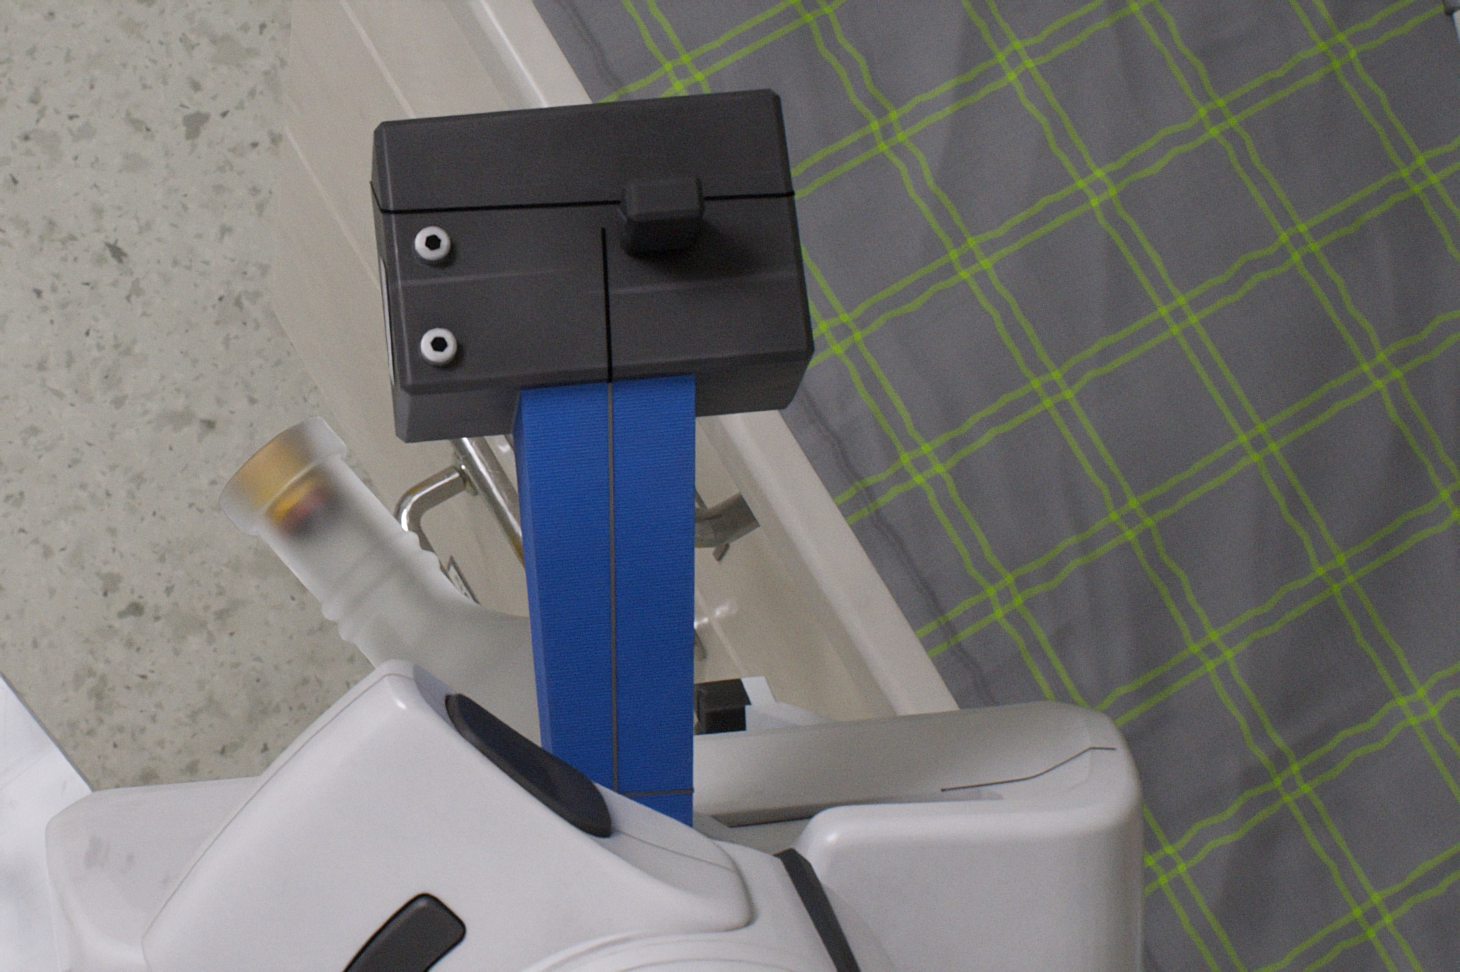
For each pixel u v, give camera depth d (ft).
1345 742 3.435
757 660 4.237
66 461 6.509
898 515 3.483
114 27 6.721
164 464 6.512
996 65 3.602
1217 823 3.413
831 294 3.539
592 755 2.099
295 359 6.566
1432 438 3.513
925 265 3.548
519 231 2.024
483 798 1.939
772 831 2.256
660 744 2.099
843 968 1.927
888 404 3.512
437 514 5.689
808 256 3.548
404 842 1.946
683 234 1.995
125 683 6.408
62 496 6.492
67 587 6.450
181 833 2.299
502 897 1.940
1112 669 3.449
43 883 3.809
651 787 2.109
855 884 2.159
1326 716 3.441
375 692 1.960
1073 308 3.540
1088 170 3.576
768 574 3.997
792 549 3.504
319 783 1.954
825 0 3.617
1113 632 3.458
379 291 5.243
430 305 2.012
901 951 2.172
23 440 6.517
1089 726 2.316
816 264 3.546
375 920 1.951
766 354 2.004
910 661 3.450
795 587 3.918
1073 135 3.585
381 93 4.591
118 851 2.279
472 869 1.941
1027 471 3.497
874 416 3.508
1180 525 3.487
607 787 2.108
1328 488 3.498
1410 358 3.533
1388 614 3.466
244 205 6.639
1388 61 3.613
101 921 2.196
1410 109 3.600
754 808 2.269
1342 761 3.430
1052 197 3.568
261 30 6.726
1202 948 3.381
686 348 2.004
